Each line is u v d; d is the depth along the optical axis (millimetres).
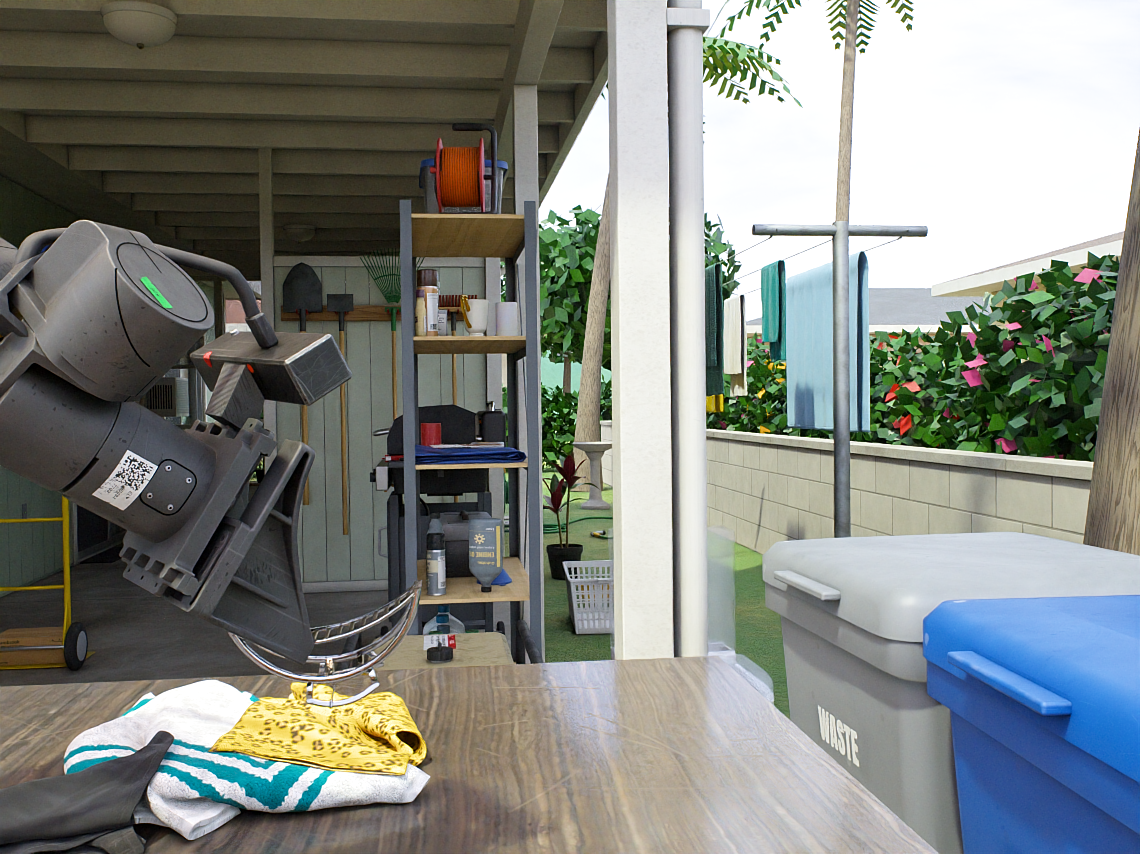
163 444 516
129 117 5572
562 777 778
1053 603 1072
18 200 6544
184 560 514
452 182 3217
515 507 3984
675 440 1868
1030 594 1242
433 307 3238
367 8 3826
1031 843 978
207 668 4438
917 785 1252
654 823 691
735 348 6063
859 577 1335
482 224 3223
